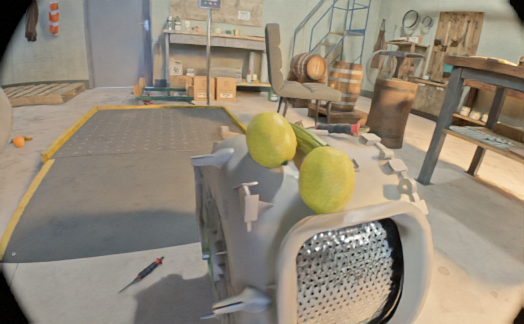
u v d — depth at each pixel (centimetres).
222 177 41.1
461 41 339.9
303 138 40.8
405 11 427.6
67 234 84.7
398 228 40.1
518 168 209.5
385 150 45.1
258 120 35.8
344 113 271.9
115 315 61.9
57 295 63.3
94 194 106.4
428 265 38.3
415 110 405.4
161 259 80.8
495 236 109.2
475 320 67.4
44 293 62.6
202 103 324.7
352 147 47.1
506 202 143.2
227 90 348.4
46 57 323.8
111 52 369.4
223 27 401.0
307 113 326.6
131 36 370.8
